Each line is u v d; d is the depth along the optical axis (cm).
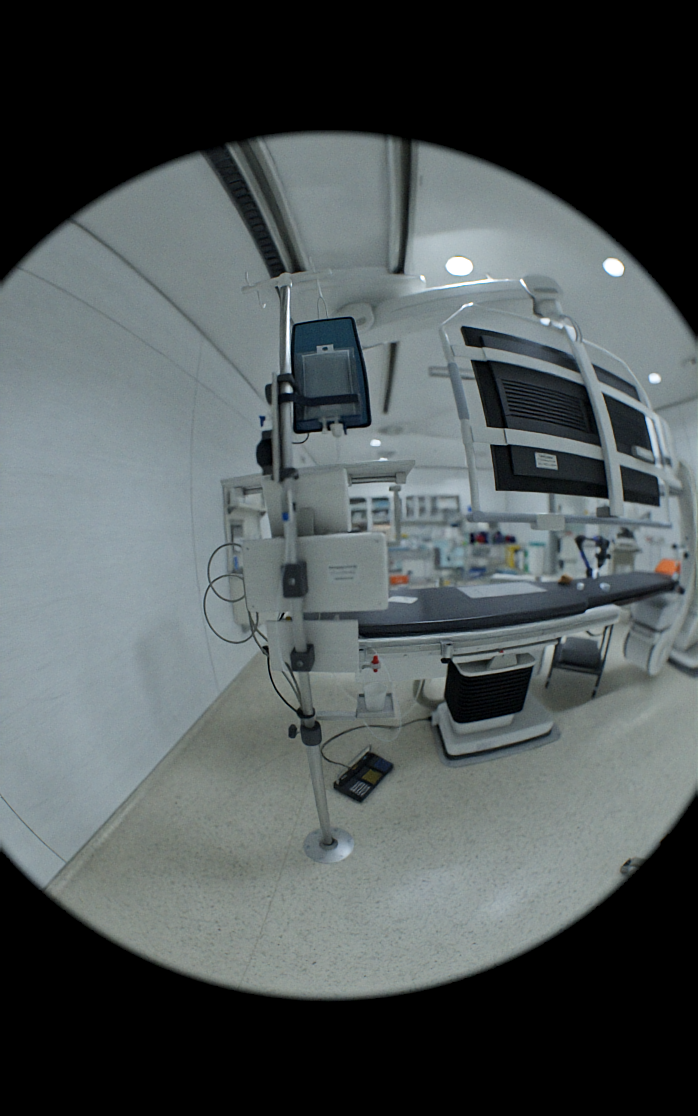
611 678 125.3
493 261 68.8
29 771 31.1
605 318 61.0
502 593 123.1
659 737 44.2
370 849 68.0
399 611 114.9
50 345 39.9
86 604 85.7
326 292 110.5
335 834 77.4
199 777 108.4
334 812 91.4
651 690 83.0
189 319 131.3
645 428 61.3
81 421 74.1
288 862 62.1
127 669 105.2
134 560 119.3
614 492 68.6
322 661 64.5
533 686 160.5
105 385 81.9
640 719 69.3
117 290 58.2
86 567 87.1
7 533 45.6
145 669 118.4
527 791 74.7
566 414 75.4
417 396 311.2
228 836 72.6
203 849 61.9
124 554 112.0
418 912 31.7
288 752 136.8
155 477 134.0
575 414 72.9
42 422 52.9
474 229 46.6
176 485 155.1
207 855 59.1
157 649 131.1
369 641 101.1
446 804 85.5
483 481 745.2
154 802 81.8
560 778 71.6
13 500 47.0
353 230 67.1
